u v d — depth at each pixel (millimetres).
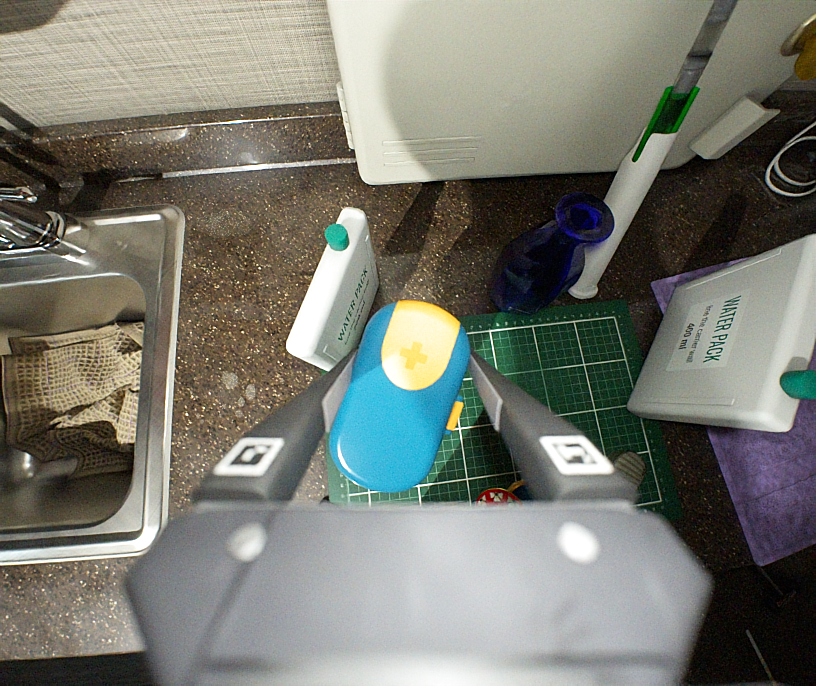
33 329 389
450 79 166
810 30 148
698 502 265
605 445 271
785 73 176
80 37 204
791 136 350
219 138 285
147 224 304
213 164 315
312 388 116
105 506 277
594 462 70
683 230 326
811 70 154
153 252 298
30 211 257
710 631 393
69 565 238
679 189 337
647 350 295
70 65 220
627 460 253
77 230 288
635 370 287
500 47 152
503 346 288
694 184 340
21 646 224
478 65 160
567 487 64
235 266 300
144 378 271
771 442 275
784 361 171
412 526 52
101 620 231
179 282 294
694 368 225
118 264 294
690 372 227
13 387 368
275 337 286
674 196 335
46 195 311
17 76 221
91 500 295
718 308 234
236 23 211
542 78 170
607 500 64
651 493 263
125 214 301
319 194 320
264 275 299
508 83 172
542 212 324
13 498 314
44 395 394
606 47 156
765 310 196
